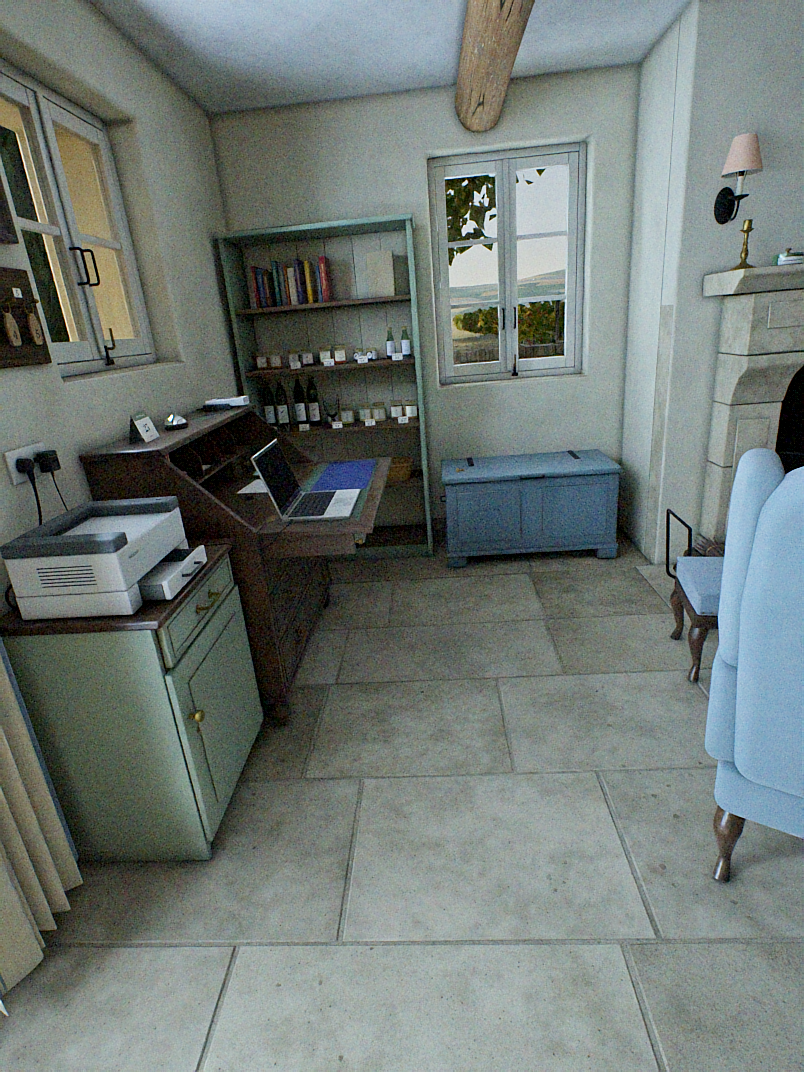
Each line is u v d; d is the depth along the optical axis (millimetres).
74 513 1512
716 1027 1121
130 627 1320
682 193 2503
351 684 2308
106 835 1565
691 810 1600
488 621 2686
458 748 1908
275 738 2033
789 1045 1084
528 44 2568
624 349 3336
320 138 3051
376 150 3057
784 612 1038
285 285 3149
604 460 3210
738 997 1165
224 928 1393
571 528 3182
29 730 1373
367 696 2218
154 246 2401
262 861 1561
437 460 3617
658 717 1968
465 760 1853
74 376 1880
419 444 3574
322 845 1594
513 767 1812
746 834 1514
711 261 2582
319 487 2286
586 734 1919
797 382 3182
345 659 2480
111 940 1388
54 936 1410
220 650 1673
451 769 1822
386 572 3324
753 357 2447
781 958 1226
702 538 2959
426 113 2989
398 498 3701
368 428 3243
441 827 1616
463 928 1343
